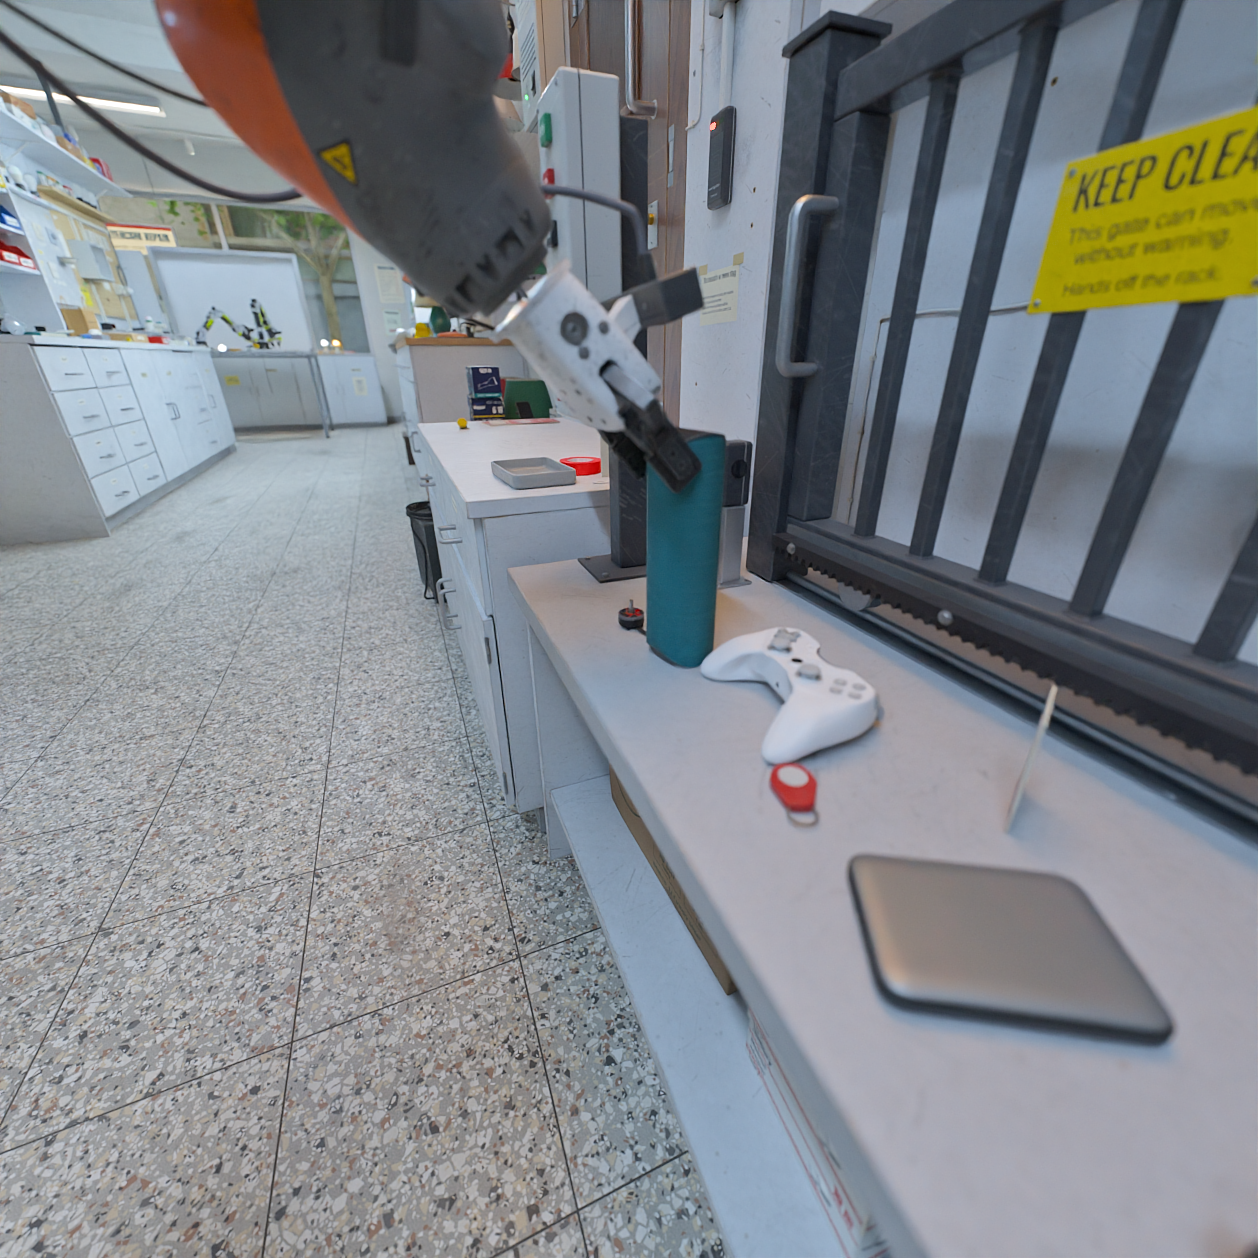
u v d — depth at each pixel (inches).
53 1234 23.90
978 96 25.38
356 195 12.79
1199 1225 7.73
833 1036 9.73
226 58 11.30
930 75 17.75
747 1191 19.82
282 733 54.58
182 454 161.07
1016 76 15.76
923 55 17.56
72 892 38.69
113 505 118.35
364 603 83.46
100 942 35.37
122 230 251.64
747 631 23.97
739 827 13.99
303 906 37.35
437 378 108.20
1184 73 19.37
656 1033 24.31
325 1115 27.18
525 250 14.01
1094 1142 8.48
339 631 74.91
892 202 30.08
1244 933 11.48
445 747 52.33
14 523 109.68
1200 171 12.70
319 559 101.99
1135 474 14.66
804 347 24.46
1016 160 16.22
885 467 22.55
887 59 18.68
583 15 47.91
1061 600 17.59
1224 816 14.14
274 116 11.80
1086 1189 8.02
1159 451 14.38
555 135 22.07
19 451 106.00
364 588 88.93
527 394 81.36
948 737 17.23
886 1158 8.29
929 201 18.85
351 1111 27.30
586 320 15.01
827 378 23.68
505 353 110.83
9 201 120.03
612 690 19.79
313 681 63.32
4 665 67.35
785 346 22.87
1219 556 20.40
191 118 225.10
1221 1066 9.38
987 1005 9.69
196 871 40.05
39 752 52.43
